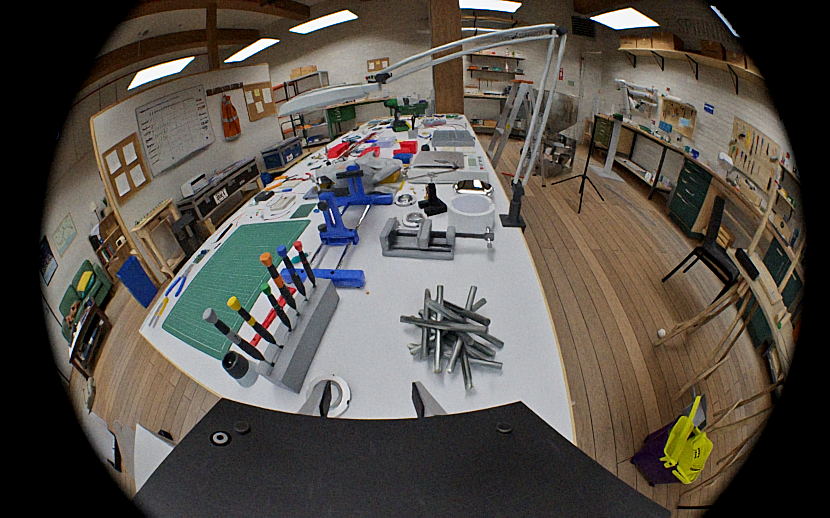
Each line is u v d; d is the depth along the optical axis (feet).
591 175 9.042
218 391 0.700
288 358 0.743
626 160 9.719
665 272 4.055
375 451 0.178
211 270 1.376
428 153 2.389
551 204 6.760
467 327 0.785
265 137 10.035
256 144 9.467
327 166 2.216
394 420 0.237
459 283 1.203
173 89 3.554
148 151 3.481
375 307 1.112
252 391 0.739
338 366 0.872
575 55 10.125
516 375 0.800
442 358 0.892
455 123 5.091
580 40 9.161
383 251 1.380
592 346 3.105
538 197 7.136
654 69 5.367
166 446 0.334
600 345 3.083
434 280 1.230
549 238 5.409
